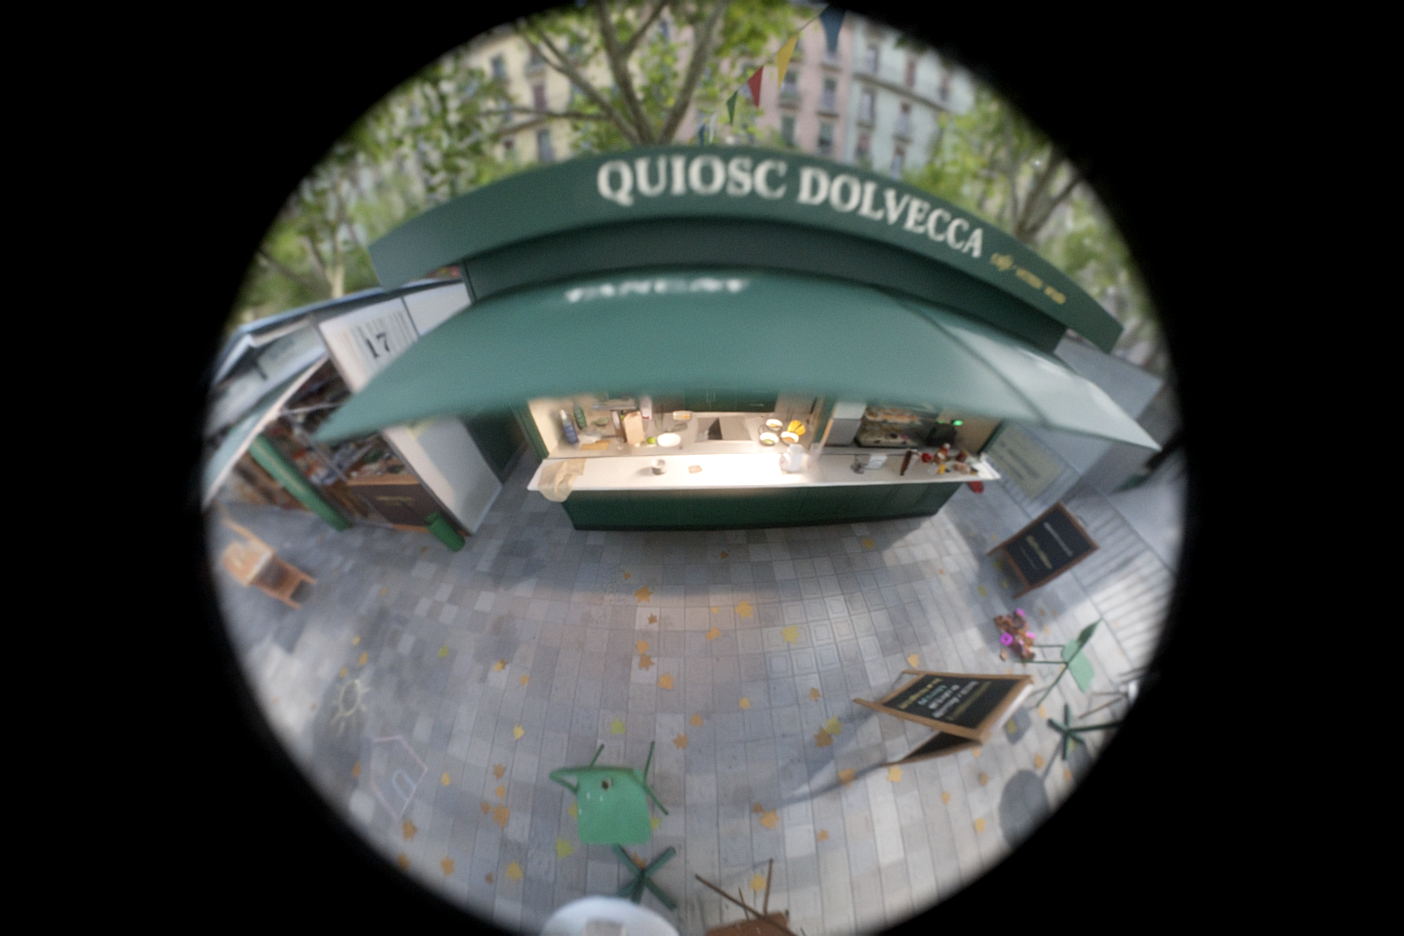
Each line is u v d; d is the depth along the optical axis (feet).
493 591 6.364
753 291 2.140
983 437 5.858
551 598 6.394
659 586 6.800
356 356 3.361
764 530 8.140
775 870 2.022
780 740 3.965
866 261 3.007
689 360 1.259
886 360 1.370
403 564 6.592
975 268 2.070
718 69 7.119
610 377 1.178
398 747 2.759
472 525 7.792
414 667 4.309
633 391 1.134
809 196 1.910
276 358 2.243
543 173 1.646
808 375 1.190
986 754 2.613
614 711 4.461
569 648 5.446
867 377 1.215
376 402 1.302
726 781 3.425
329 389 9.267
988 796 1.935
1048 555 4.490
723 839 2.563
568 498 7.008
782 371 1.203
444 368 1.467
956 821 1.840
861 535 7.800
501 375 1.281
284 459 4.188
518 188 1.706
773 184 1.858
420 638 4.936
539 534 7.983
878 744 3.549
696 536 8.014
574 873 1.884
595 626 5.917
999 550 6.662
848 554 7.322
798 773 3.414
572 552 7.531
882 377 1.228
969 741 1.812
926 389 1.192
